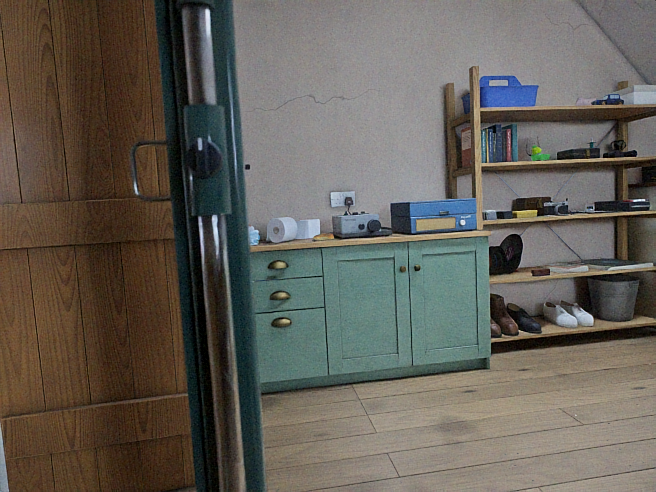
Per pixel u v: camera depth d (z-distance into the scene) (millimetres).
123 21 1246
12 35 1196
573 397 1867
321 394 2036
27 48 1206
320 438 1647
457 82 2627
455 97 2633
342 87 2524
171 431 1338
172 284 1327
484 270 2157
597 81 2768
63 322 1277
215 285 395
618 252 2844
